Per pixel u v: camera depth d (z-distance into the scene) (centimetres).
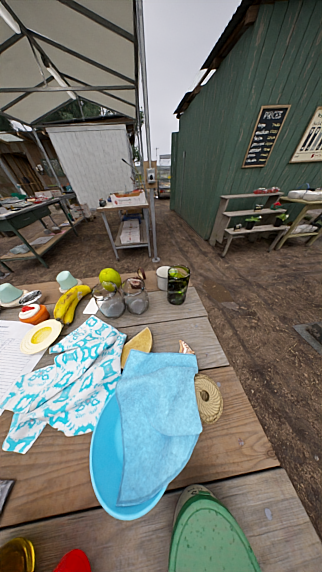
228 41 141.3
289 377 91.5
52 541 17.4
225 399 27.3
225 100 160.0
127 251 250.9
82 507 19.1
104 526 18.0
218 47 152.2
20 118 275.4
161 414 22.1
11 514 19.0
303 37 121.2
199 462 21.6
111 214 487.1
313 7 111.8
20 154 613.0
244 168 188.0
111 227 369.0
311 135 170.6
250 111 149.7
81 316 45.2
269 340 111.3
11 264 234.2
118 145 423.1
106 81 206.5
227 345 109.9
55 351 35.3
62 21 129.9
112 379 29.0
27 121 291.7
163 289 52.3
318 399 82.3
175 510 18.5
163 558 16.4
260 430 23.9
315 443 69.5
